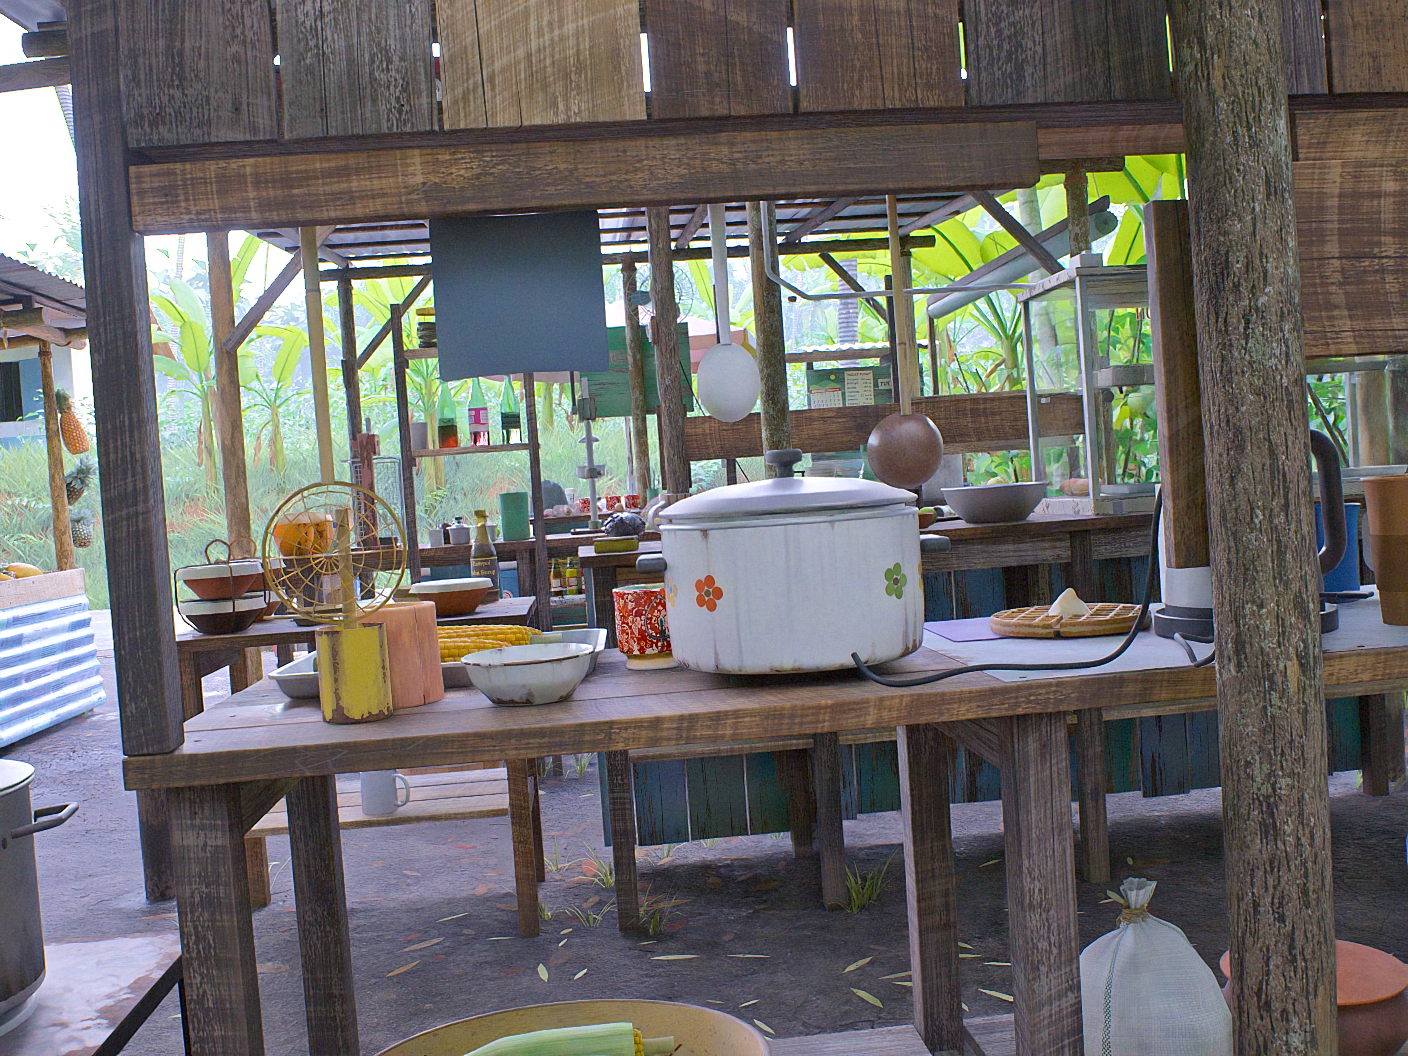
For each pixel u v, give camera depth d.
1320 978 0.991
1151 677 1.131
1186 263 1.051
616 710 1.134
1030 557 2.975
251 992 1.117
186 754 1.062
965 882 3.083
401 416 4.532
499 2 1.060
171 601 1.094
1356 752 3.581
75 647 6.717
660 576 2.886
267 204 1.060
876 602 1.179
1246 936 1.012
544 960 2.760
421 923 3.063
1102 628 1.364
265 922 3.144
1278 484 0.979
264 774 1.067
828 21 1.084
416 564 4.548
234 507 4.420
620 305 8.657
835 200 6.177
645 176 1.086
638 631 1.373
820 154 1.098
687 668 1.249
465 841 3.793
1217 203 0.987
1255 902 1.003
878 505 1.191
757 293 3.476
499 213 1.092
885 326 21.816
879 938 2.749
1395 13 1.127
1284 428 0.979
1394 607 1.284
